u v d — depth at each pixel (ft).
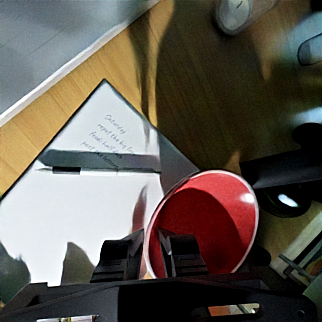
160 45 0.626
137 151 0.664
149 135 0.668
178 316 0.226
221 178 0.595
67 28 0.481
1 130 0.514
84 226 0.644
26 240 0.587
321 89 0.957
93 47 0.521
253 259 0.842
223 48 0.712
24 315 0.223
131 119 0.636
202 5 0.652
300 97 0.912
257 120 0.840
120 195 0.672
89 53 0.535
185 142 0.729
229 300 0.227
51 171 0.553
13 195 0.551
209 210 0.750
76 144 0.587
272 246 1.053
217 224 0.740
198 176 0.529
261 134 0.865
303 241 5.526
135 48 0.599
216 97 0.741
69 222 0.623
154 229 0.553
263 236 1.008
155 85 0.645
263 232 1.002
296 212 0.726
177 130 0.707
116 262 0.341
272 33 0.781
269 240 1.034
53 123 0.556
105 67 0.578
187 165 0.750
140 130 0.653
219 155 0.800
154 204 0.728
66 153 0.582
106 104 0.598
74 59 0.501
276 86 0.844
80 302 0.224
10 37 0.444
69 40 0.488
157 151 0.692
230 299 0.227
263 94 0.825
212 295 0.227
